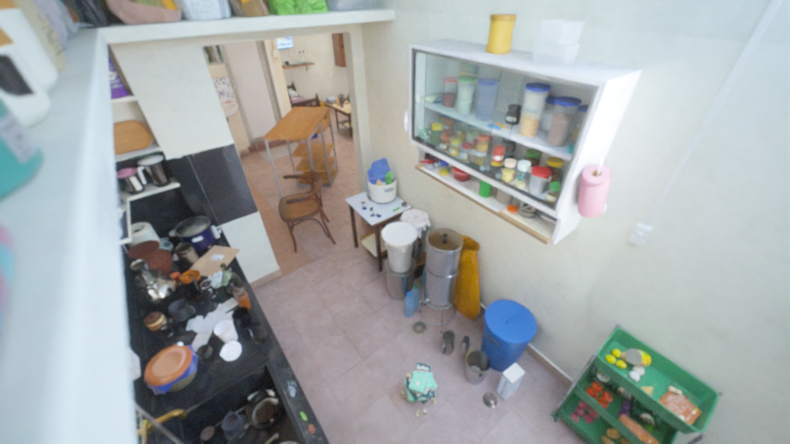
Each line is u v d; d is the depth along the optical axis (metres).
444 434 2.011
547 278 2.018
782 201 1.062
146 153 1.974
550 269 1.972
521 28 1.548
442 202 2.602
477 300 2.541
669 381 1.566
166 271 2.027
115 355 0.195
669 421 1.395
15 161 0.273
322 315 2.741
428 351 2.468
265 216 3.910
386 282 3.040
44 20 0.670
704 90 1.114
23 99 0.385
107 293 0.226
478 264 2.533
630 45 1.233
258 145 5.402
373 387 2.250
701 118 1.148
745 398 1.373
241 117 5.065
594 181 1.269
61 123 0.417
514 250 2.157
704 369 1.466
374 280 3.062
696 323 1.420
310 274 3.128
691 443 1.339
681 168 1.243
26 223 0.240
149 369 1.434
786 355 1.206
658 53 1.175
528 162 1.551
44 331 0.165
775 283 1.154
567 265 1.859
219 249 2.283
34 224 0.239
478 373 2.118
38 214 0.250
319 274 3.127
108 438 0.151
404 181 2.947
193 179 2.212
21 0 0.598
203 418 1.496
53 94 0.531
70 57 0.812
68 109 0.464
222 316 1.821
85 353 0.165
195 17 1.625
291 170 4.867
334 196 4.268
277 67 5.018
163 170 2.083
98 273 0.226
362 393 2.217
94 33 1.231
